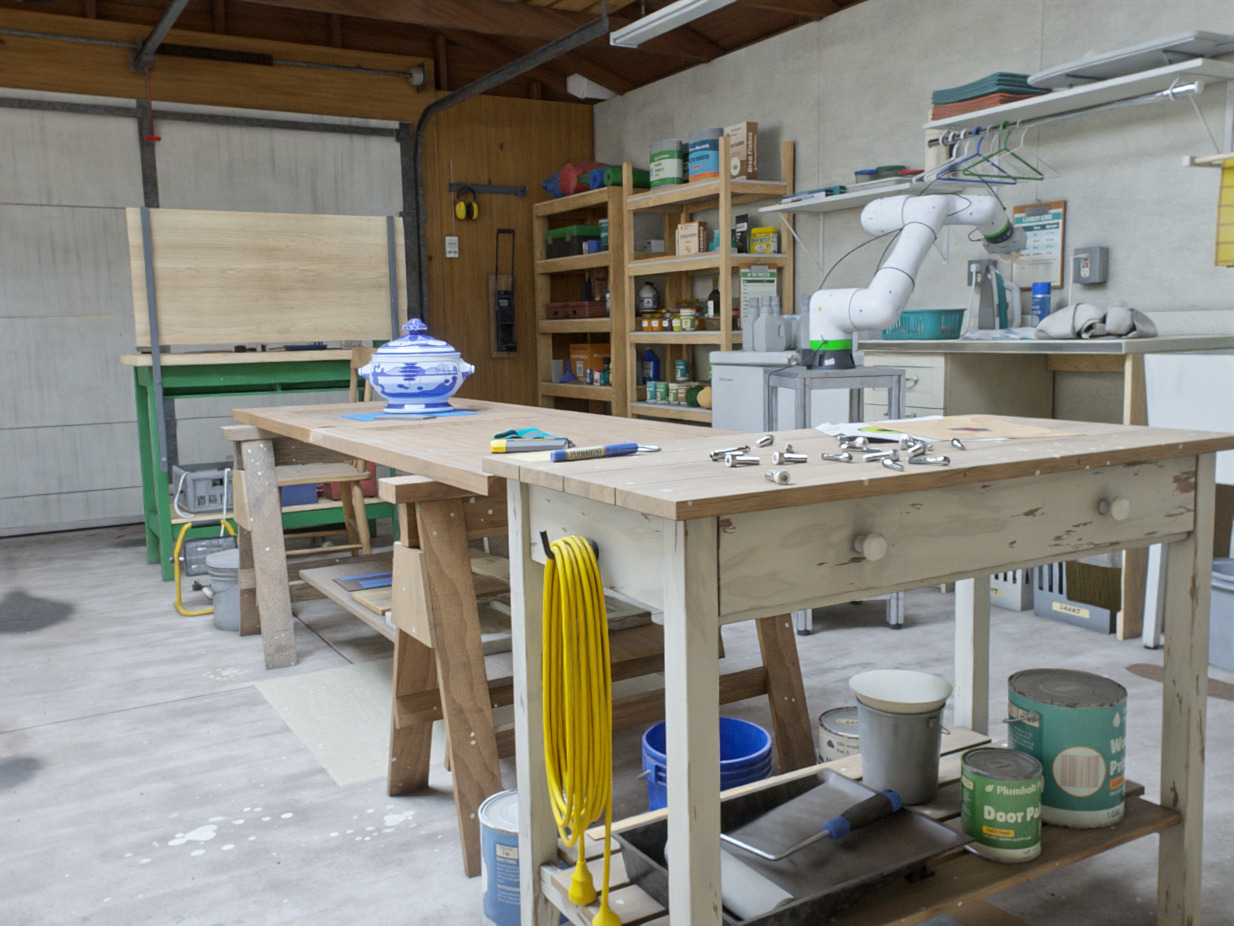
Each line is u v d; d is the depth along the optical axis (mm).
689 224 5711
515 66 5162
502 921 1772
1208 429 3005
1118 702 1628
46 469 5514
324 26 6129
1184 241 3665
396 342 3292
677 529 1181
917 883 1487
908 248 3420
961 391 3887
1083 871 1967
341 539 5213
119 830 2215
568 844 1367
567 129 6827
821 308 3466
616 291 5967
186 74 5714
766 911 1334
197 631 3665
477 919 1845
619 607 2721
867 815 1533
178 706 2934
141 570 4636
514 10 5198
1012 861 1538
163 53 5573
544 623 1421
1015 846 1536
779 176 5405
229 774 2474
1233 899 1872
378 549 4954
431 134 6393
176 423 5795
